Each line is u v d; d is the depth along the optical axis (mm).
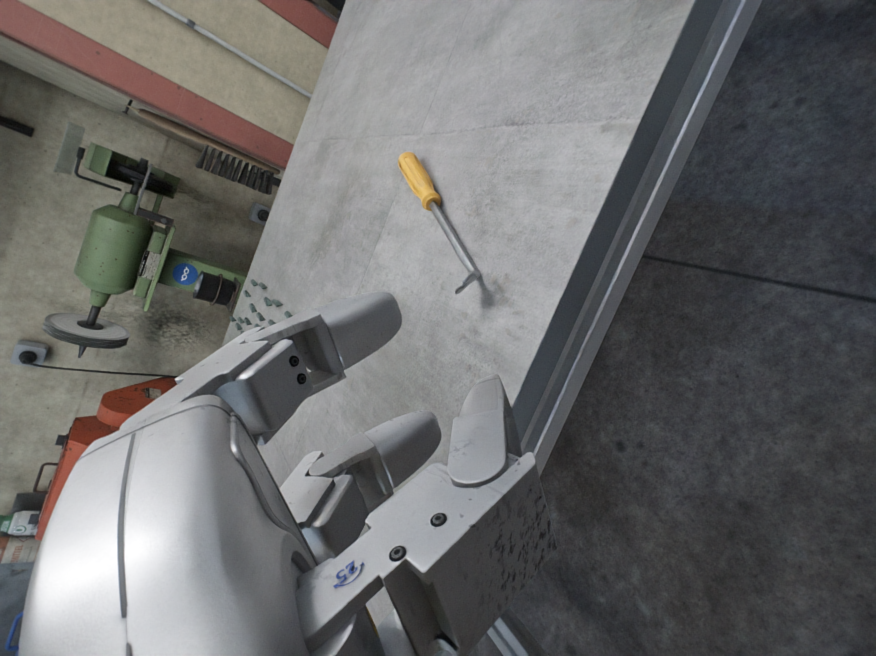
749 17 297
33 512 1526
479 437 114
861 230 805
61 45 718
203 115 839
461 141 402
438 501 98
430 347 361
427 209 398
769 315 878
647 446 992
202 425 99
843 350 782
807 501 768
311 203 687
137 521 77
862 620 689
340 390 461
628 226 311
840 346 786
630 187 274
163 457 90
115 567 71
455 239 356
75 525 79
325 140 712
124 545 74
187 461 88
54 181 1365
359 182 561
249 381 129
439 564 85
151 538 74
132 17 752
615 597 966
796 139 921
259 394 131
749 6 293
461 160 395
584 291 281
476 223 355
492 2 422
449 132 423
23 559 1516
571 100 308
